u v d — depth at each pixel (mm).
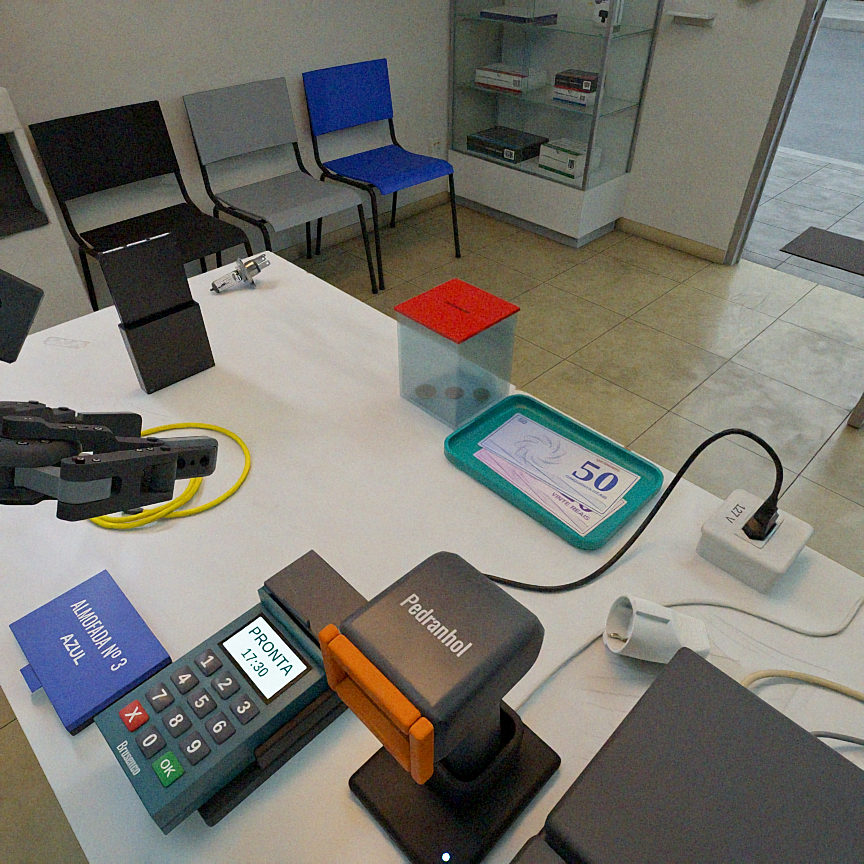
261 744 395
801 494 1928
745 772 286
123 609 494
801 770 287
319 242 3123
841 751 429
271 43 2565
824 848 264
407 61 3064
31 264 1990
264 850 384
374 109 2962
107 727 390
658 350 2526
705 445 515
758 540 524
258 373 760
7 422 281
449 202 3706
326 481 622
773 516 524
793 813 274
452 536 570
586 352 2514
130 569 541
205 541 565
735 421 2191
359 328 838
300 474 629
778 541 524
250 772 399
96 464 265
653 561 549
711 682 319
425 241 3297
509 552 556
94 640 473
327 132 2841
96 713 440
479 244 3271
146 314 687
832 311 2764
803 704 454
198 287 922
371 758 412
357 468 636
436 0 3019
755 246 3263
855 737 428
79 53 2130
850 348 2542
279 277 947
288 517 587
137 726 389
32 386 739
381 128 3139
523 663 286
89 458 270
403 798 393
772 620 502
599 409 2240
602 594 524
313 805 403
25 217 1935
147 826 393
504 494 597
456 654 265
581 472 625
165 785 363
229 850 384
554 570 542
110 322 848
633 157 3179
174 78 2372
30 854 1206
